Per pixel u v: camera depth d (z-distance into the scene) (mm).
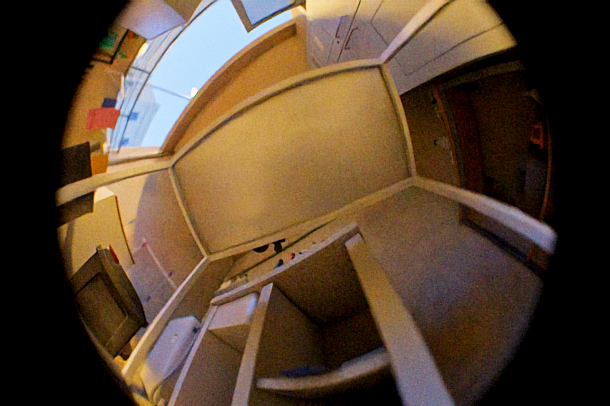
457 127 418
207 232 529
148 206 1400
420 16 107
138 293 728
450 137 442
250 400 150
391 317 213
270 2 820
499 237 264
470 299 279
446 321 312
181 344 441
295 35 1814
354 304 650
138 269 881
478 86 261
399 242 909
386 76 364
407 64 353
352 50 579
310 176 478
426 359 100
